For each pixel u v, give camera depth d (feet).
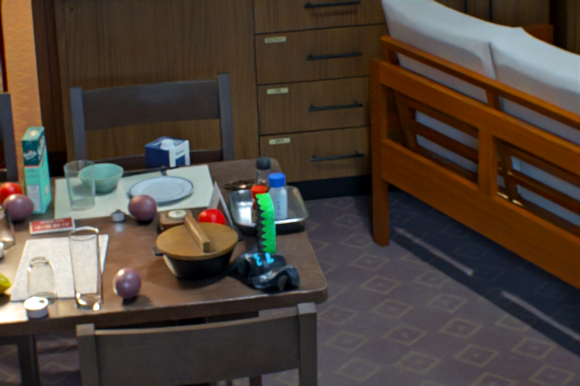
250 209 11.113
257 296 10.096
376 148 16.556
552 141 13.676
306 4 17.210
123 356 8.884
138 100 13.391
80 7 16.838
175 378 8.942
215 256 10.230
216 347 8.909
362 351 14.570
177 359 8.903
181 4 16.998
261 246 10.736
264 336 8.951
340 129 17.755
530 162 14.359
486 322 15.009
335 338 14.854
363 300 15.621
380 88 16.259
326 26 17.328
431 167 15.620
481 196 14.891
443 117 15.555
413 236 17.102
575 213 14.010
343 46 17.434
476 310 15.271
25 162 11.496
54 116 19.166
